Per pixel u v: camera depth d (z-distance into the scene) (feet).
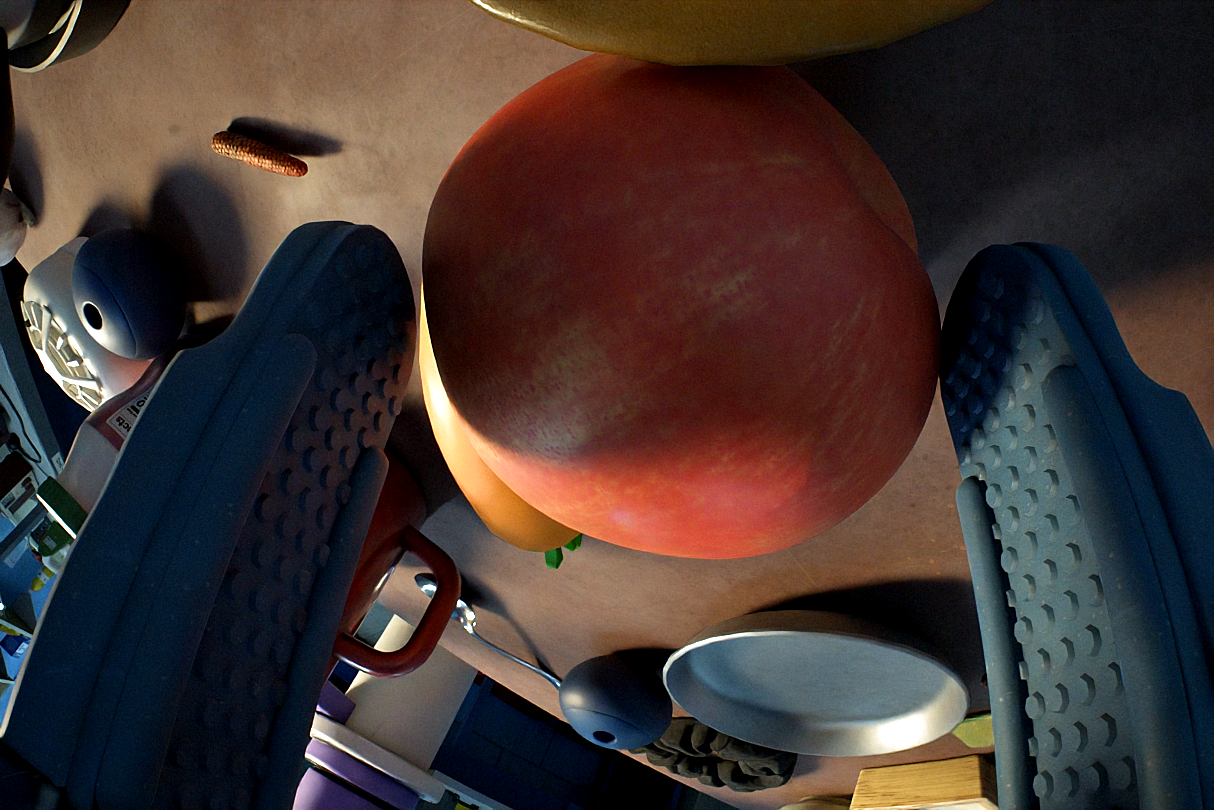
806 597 0.662
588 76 0.203
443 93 0.416
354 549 0.209
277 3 0.398
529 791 5.118
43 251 0.830
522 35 0.370
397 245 0.528
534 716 6.813
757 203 0.174
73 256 0.677
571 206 0.177
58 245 0.789
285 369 0.169
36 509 3.122
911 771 0.894
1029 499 0.167
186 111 0.503
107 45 0.474
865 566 0.594
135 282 0.567
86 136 0.582
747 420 0.184
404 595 1.083
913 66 0.302
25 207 0.741
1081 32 0.245
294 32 0.413
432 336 0.252
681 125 0.178
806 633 0.575
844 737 0.787
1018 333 0.180
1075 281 0.166
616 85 0.191
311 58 0.426
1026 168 0.310
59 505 0.522
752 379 0.178
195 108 0.497
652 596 0.766
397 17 0.384
